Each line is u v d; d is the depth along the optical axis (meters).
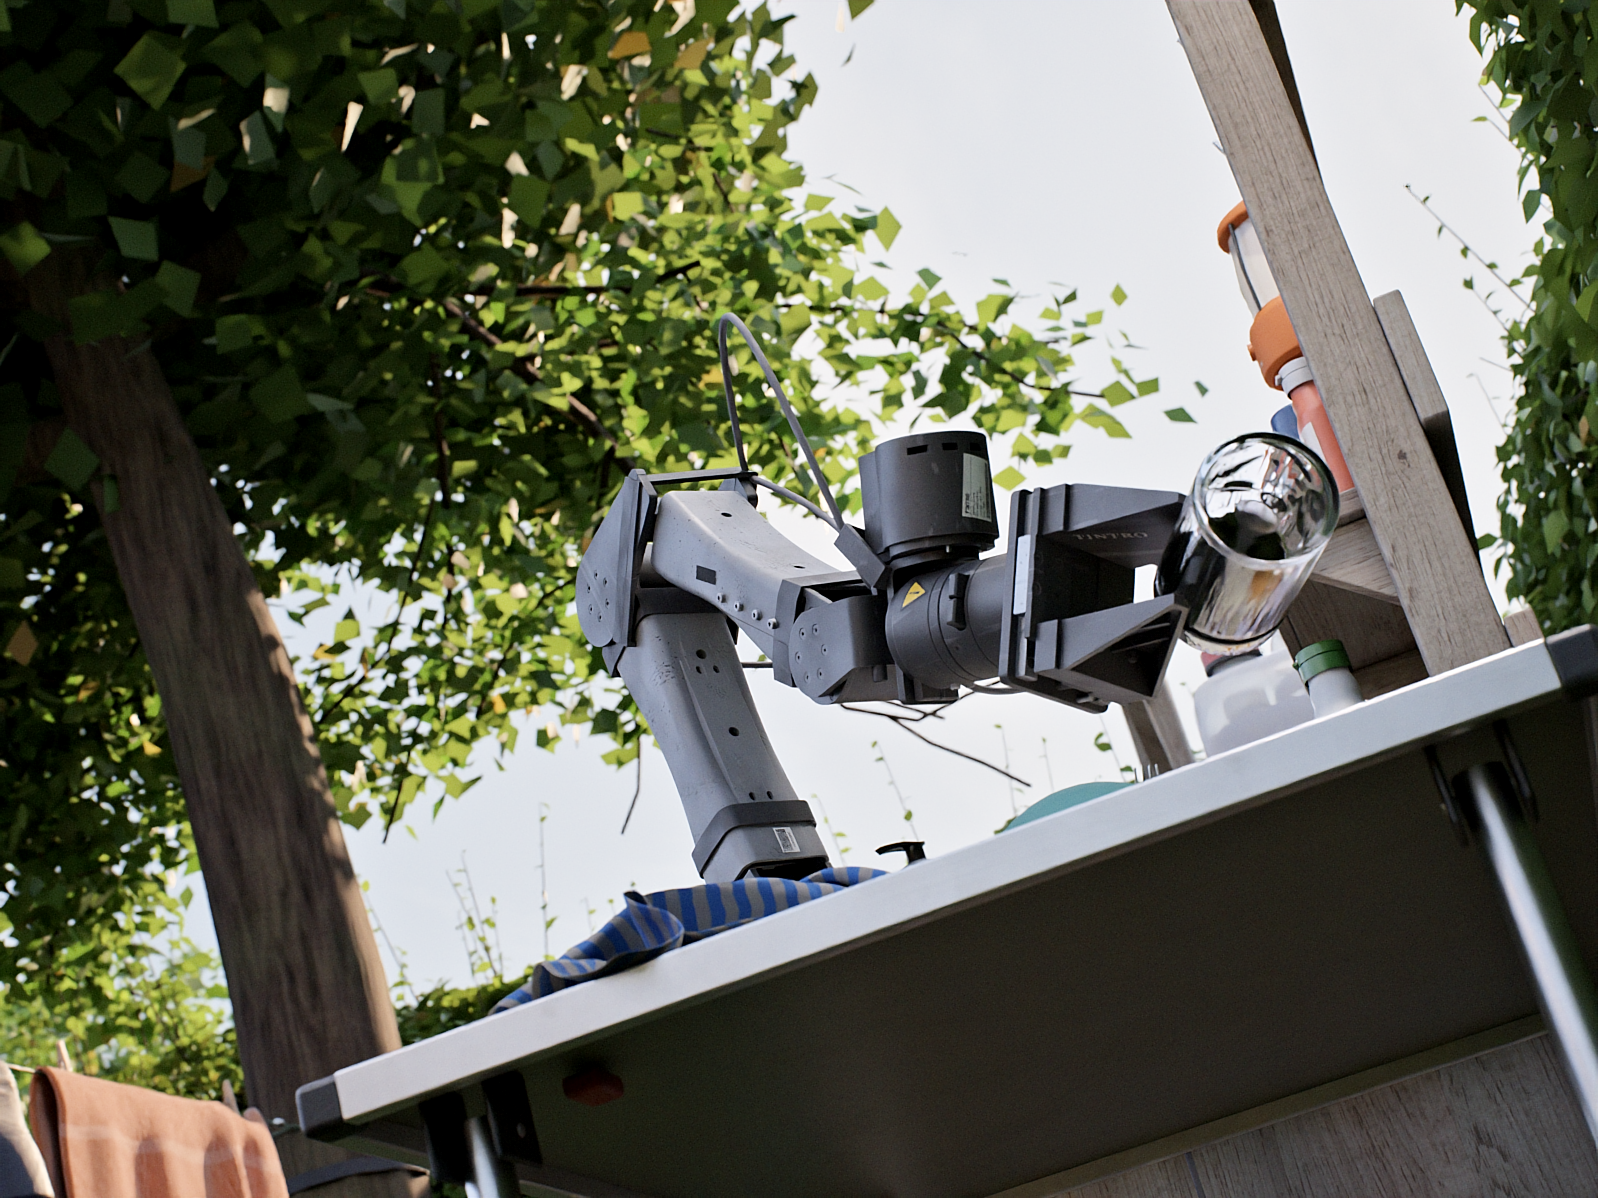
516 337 5.988
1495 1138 1.808
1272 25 2.160
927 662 1.354
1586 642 0.986
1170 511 1.242
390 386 5.517
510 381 5.336
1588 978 0.983
